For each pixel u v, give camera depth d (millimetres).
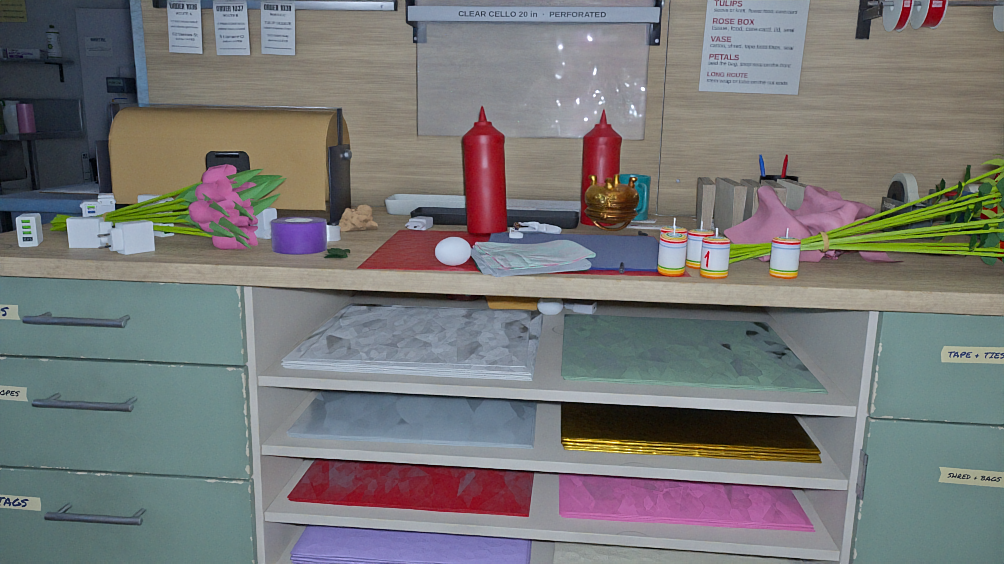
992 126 1723
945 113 1726
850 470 1199
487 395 1233
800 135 1764
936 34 1695
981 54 1695
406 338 1425
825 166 1773
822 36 1717
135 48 1906
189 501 1297
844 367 1239
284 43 1827
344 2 1795
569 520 1304
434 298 1789
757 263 1269
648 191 1725
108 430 1284
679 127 1786
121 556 1331
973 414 1142
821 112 1750
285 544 1425
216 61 1856
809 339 1422
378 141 1859
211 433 1267
